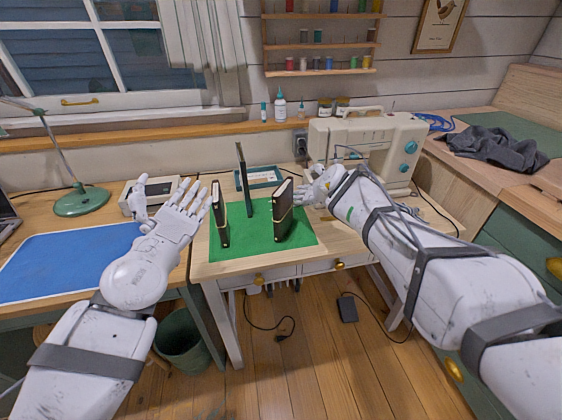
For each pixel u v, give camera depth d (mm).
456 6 955
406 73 1082
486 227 790
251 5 822
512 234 715
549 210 618
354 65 966
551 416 148
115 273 311
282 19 864
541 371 158
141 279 325
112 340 280
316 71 942
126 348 283
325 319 1331
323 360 1177
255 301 1411
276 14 806
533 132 999
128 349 284
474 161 814
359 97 1106
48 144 867
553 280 633
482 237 809
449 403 1050
